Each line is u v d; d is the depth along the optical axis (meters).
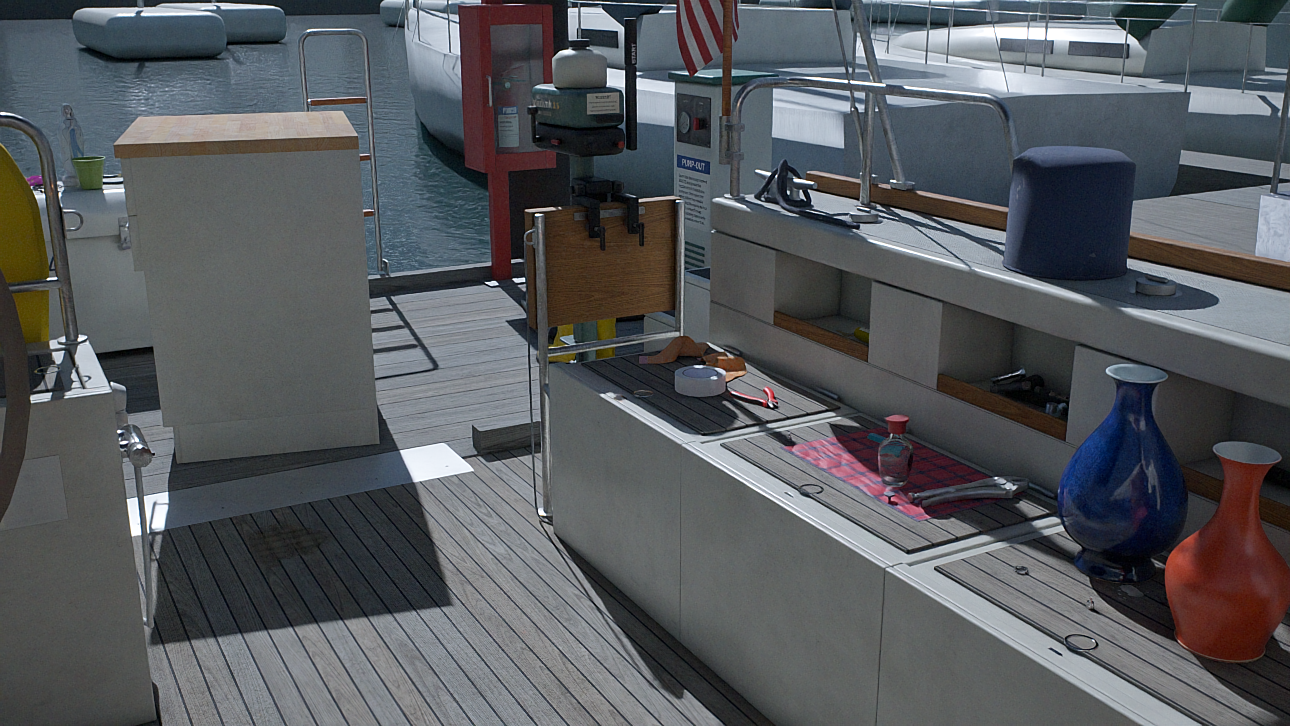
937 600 1.899
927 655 1.938
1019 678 1.764
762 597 2.348
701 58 3.179
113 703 2.352
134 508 3.367
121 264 4.632
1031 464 2.325
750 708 2.434
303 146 3.536
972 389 2.436
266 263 3.599
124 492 2.262
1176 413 2.088
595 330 3.412
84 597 2.276
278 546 3.143
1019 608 1.870
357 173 3.598
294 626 2.753
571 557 3.077
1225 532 1.698
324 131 3.674
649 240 3.287
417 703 2.456
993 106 2.631
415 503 3.401
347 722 2.394
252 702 2.462
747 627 2.413
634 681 2.530
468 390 4.342
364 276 3.686
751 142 4.759
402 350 4.819
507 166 5.511
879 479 2.355
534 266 3.148
